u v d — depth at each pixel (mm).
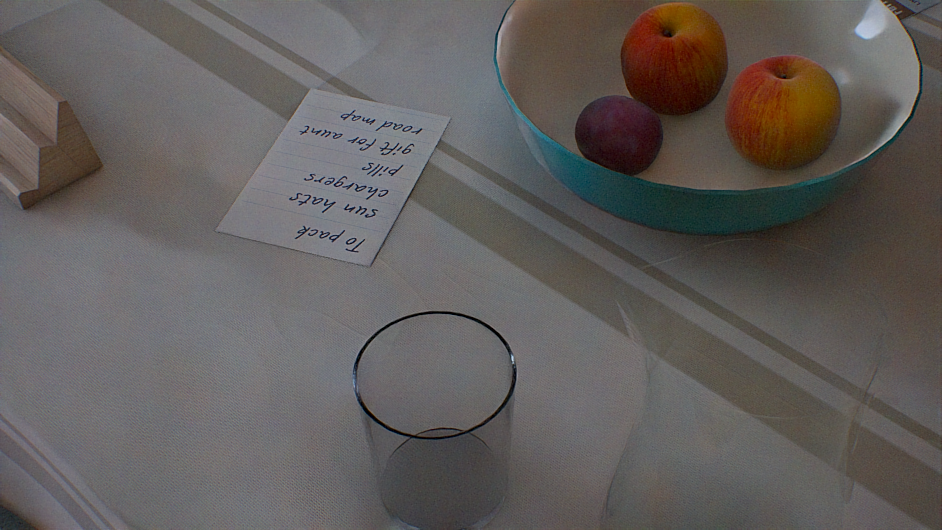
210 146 817
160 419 662
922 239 742
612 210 708
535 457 639
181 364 688
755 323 699
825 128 741
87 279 735
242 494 627
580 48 837
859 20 791
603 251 741
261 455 644
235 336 701
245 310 715
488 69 868
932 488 621
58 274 738
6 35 910
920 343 686
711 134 803
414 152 807
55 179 784
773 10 836
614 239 748
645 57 778
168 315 713
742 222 688
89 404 670
